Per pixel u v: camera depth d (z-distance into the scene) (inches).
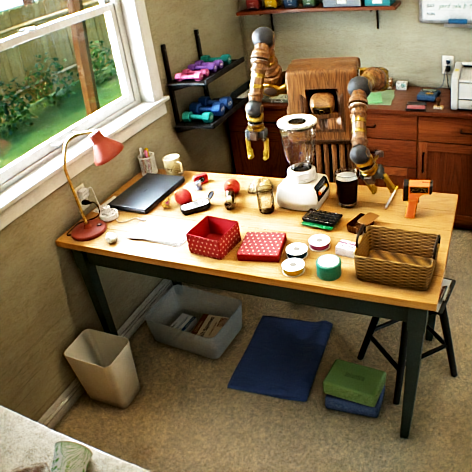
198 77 103.57
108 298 99.24
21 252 78.26
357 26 121.79
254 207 84.35
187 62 113.99
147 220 85.77
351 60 88.20
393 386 85.24
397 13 115.77
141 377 95.85
